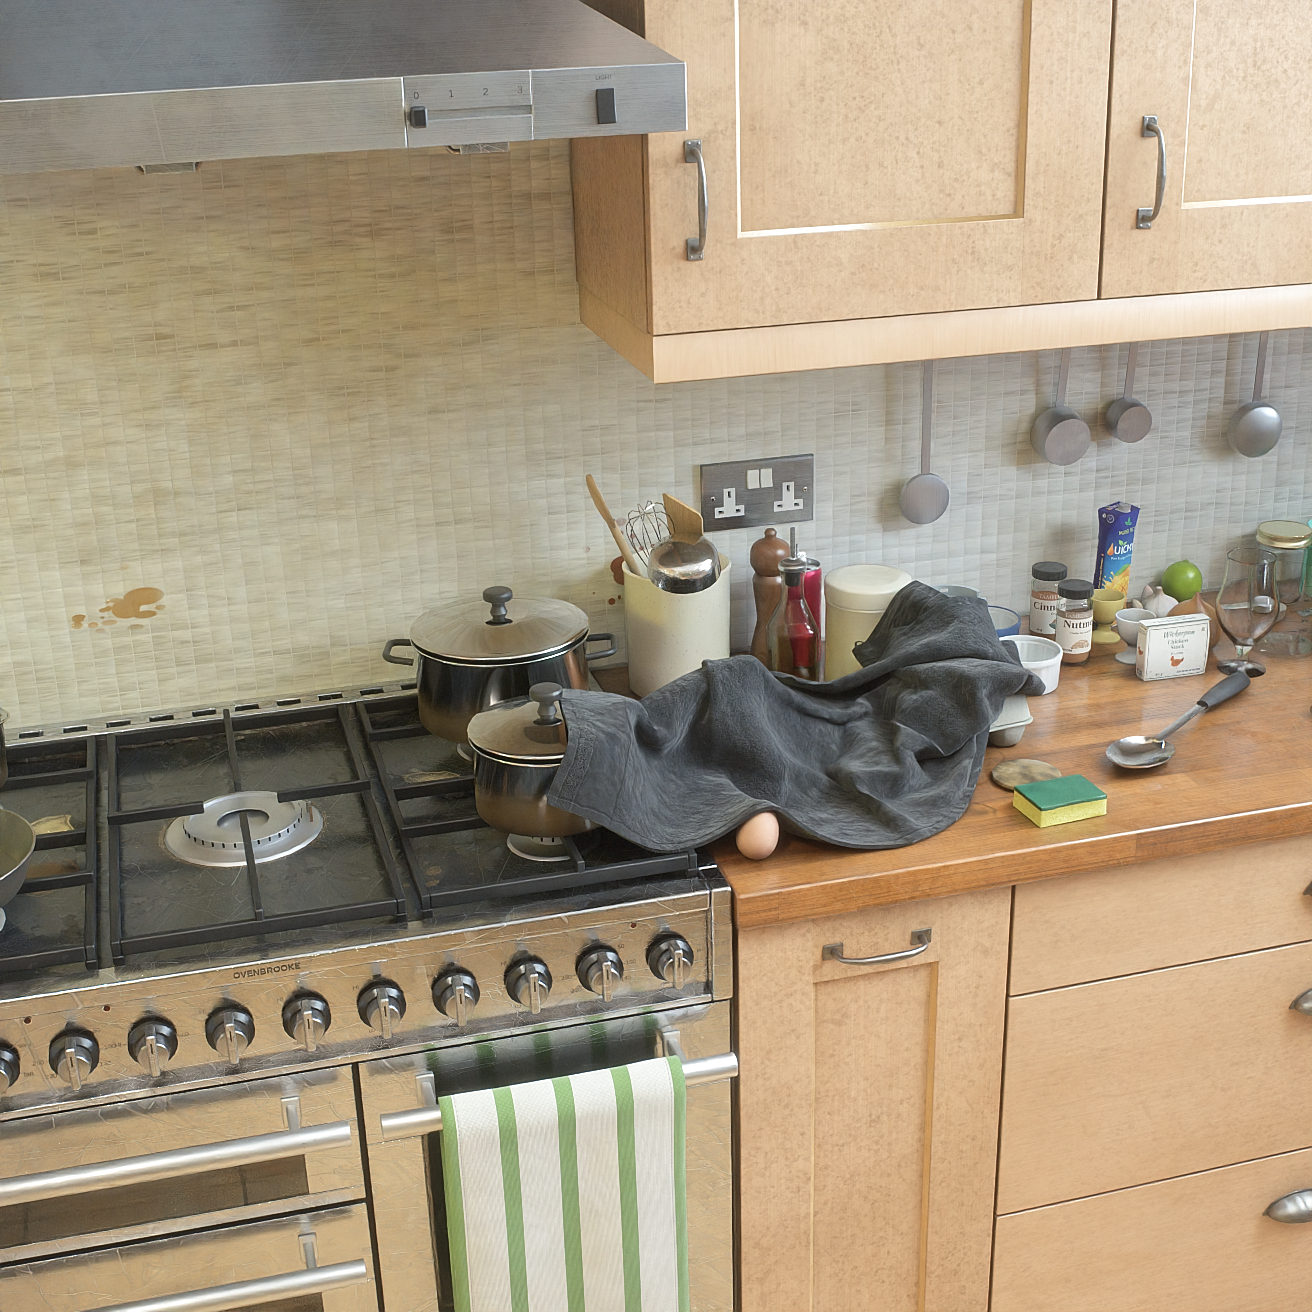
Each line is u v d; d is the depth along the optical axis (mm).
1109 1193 2126
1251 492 2548
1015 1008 1991
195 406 2127
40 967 1717
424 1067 1818
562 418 2249
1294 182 2035
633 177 1886
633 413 2271
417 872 1841
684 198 1854
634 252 1919
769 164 1872
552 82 1617
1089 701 2243
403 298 2147
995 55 1894
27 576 2144
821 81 1856
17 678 2183
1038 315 2005
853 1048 1961
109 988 1695
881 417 2360
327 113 1576
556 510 2289
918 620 2160
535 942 1815
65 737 2175
